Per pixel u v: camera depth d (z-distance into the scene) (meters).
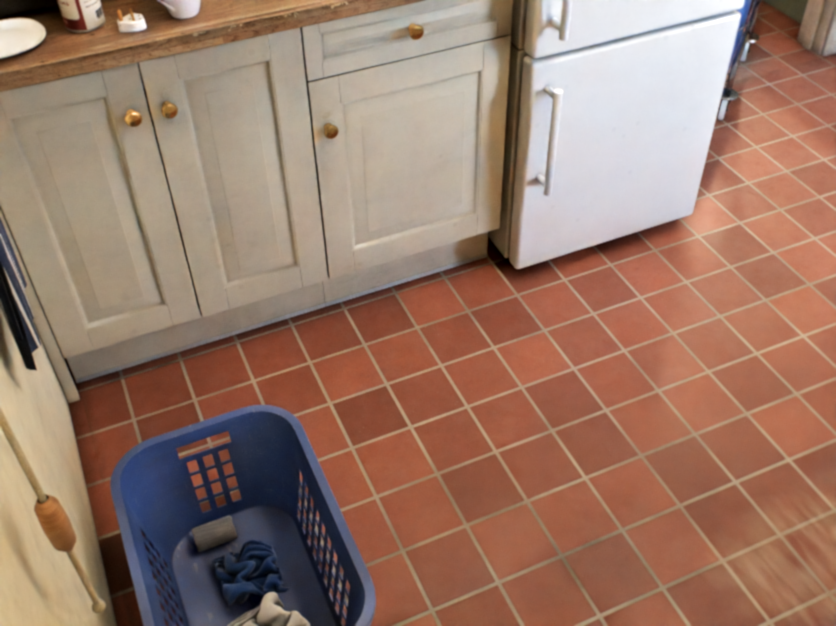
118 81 1.802
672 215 2.683
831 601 1.873
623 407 2.249
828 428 2.193
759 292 2.538
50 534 1.142
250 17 1.796
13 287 1.473
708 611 1.861
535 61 2.124
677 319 2.467
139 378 2.342
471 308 2.509
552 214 2.467
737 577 1.915
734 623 1.842
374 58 2.009
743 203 2.828
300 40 1.907
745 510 2.032
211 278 2.214
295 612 1.805
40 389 1.845
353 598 1.694
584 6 2.067
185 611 1.873
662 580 1.912
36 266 1.993
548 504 2.051
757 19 3.693
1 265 1.375
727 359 2.359
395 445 2.176
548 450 2.159
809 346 2.388
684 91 2.374
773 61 3.449
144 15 1.809
